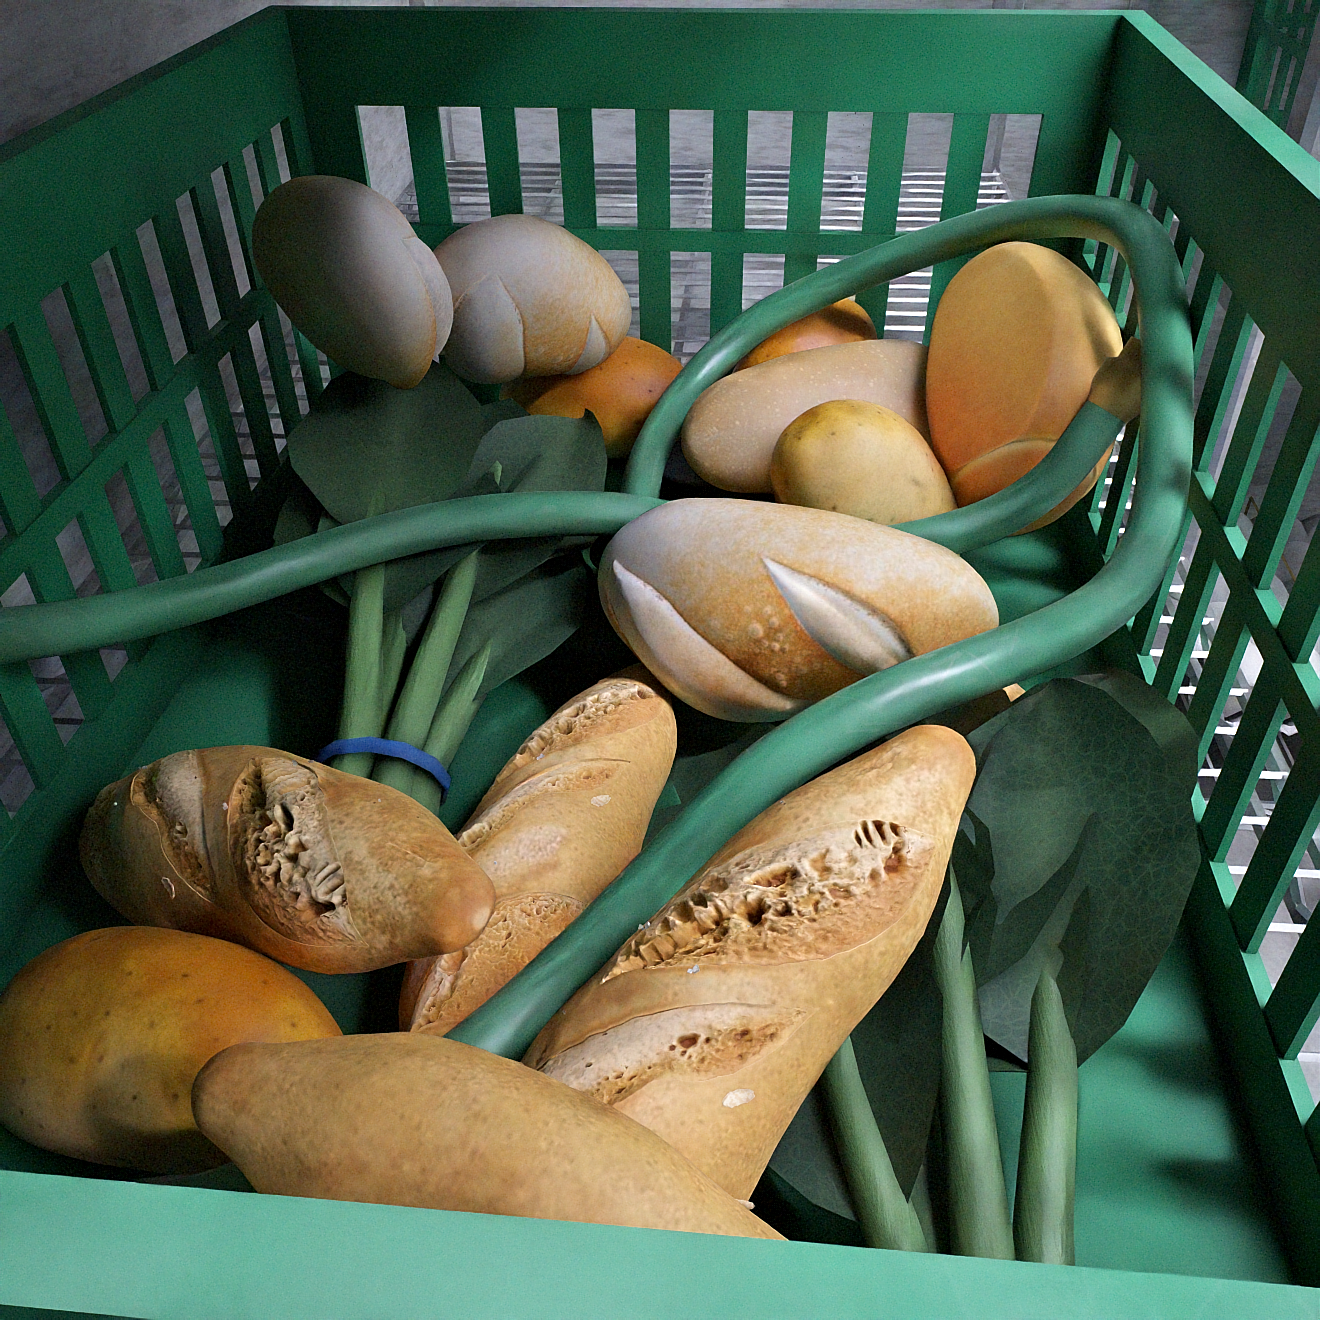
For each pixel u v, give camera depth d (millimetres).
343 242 404
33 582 387
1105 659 485
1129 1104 330
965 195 575
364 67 566
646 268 610
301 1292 99
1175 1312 97
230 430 517
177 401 469
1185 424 390
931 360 512
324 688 477
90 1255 101
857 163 1172
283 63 555
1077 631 339
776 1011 264
